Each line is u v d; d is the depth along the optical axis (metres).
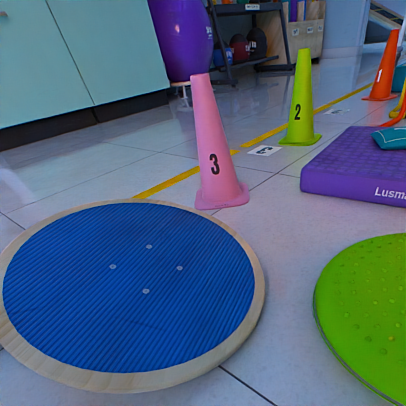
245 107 1.408
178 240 0.379
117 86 1.439
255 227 0.523
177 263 0.352
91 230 0.349
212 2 1.770
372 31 3.913
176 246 0.371
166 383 0.258
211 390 0.288
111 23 1.305
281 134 0.974
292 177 0.681
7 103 1.145
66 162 0.990
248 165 0.776
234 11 1.902
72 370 0.242
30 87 1.179
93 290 0.296
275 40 2.470
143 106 1.634
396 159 0.547
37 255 0.305
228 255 0.386
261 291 0.361
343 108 1.171
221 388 0.289
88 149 1.097
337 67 2.279
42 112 1.245
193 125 1.223
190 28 1.584
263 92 1.707
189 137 1.074
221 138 0.525
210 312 0.317
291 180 0.668
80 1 1.187
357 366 0.253
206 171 0.562
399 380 0.230
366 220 0.501
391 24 3.251
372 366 0.243
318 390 0.277
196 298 0.325
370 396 0.267
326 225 0.502
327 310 0.295
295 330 0.335
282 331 0.336
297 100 0.797
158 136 1.138
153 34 1.468
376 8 3.544
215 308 0.323
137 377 0.253
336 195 0.568
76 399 0.297
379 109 1.095
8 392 0.312
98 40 1.294
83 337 0.262
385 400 0.263
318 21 2.638
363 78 1.714
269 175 0.706
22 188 0.828
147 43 1.464
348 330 0.268
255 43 2.240
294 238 0.482
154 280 0.325
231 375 0.299
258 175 0.713
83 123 1.430
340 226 0.495
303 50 0.717
